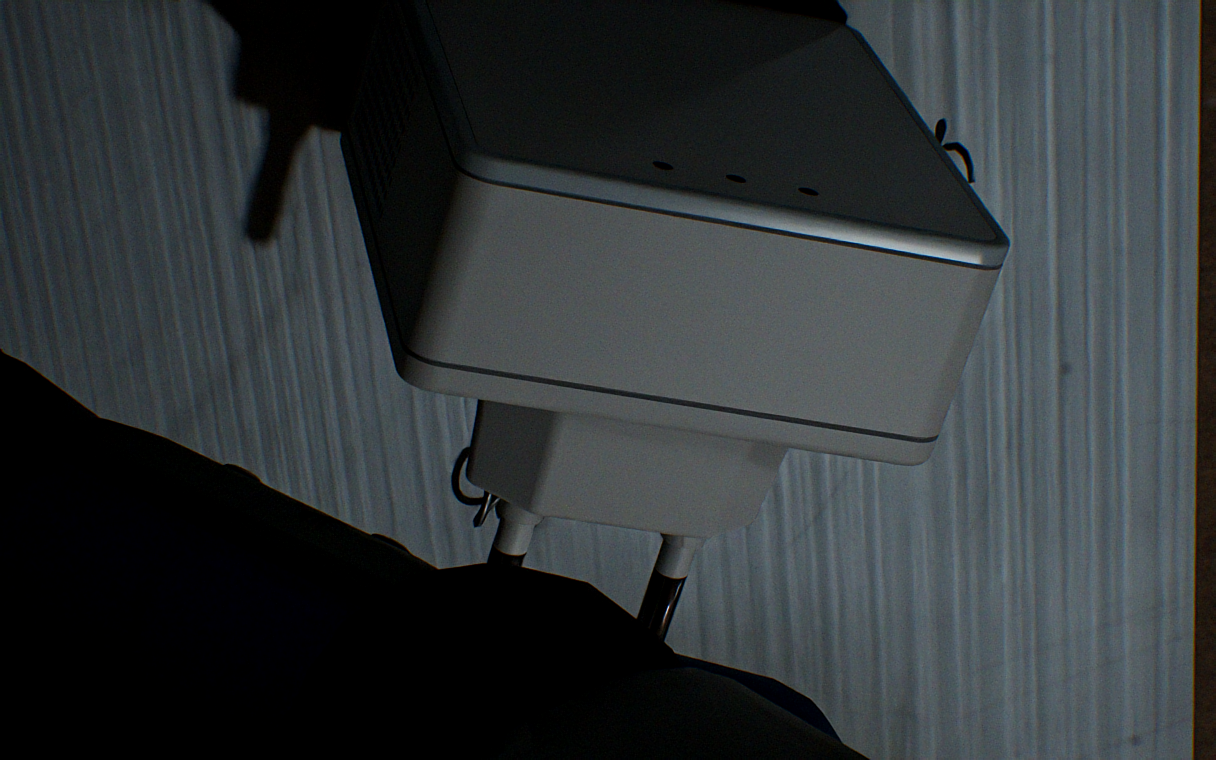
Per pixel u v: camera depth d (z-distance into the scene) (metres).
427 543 0.423
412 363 0.327
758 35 0.380
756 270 0.327
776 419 0.336
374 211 0.357
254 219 0.396
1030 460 0.432
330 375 0.408
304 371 0.407
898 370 0.336
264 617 0.132
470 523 0.422
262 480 0.414
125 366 0.403
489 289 0.323
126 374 0.403
